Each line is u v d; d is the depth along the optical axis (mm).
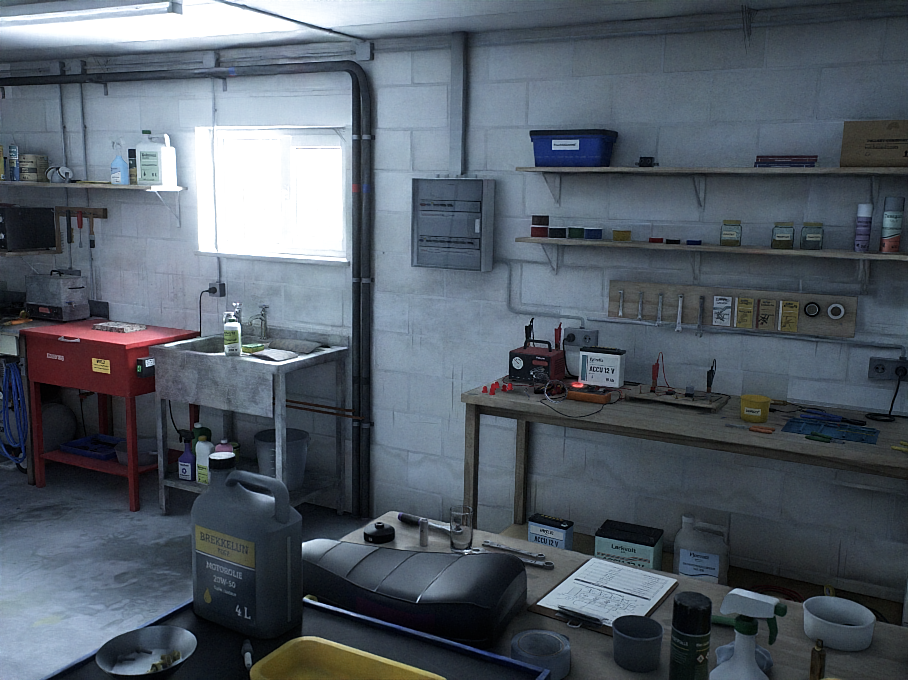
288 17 3793
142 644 1473
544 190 3978
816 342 3524
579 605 1915
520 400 3523
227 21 3927
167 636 1483
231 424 5047
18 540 4334
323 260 4590
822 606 1878
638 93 3719
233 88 4737
